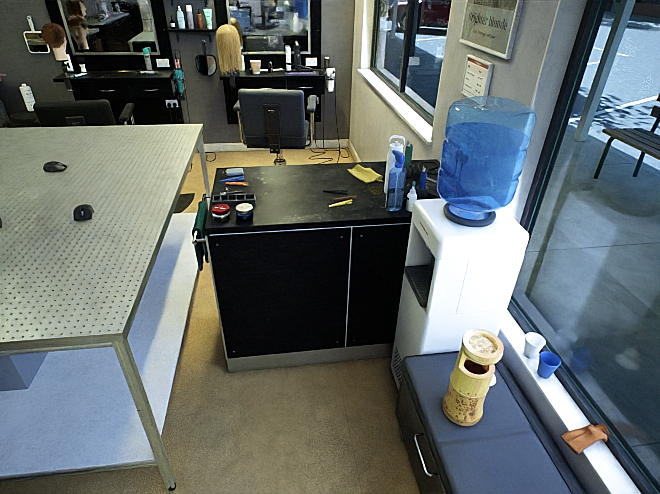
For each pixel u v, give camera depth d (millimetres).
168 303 2261
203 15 3998
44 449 1574
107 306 1284
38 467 1518
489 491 1245
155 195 1900
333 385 2117
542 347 1689
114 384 1822
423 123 2700
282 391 2081
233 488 1693
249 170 2189
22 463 1529
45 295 1321
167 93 4022
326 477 1736
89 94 3930
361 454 1820
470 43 1875
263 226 1737
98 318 1240
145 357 1949
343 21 4197
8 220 1700
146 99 4311
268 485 1705
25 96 3907
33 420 1673
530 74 1497
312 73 4170
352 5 4132
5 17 3788
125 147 2383
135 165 2175
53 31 3553
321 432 1903
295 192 1987
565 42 1396
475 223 1480
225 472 1745
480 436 1398
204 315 2520
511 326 1825
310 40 4231
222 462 1780
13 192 1899
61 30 3614
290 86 4148
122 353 1260
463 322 1654
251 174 2148
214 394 2060
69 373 1866
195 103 4417
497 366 1740
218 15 4000
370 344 2205
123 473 1734
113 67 4111
